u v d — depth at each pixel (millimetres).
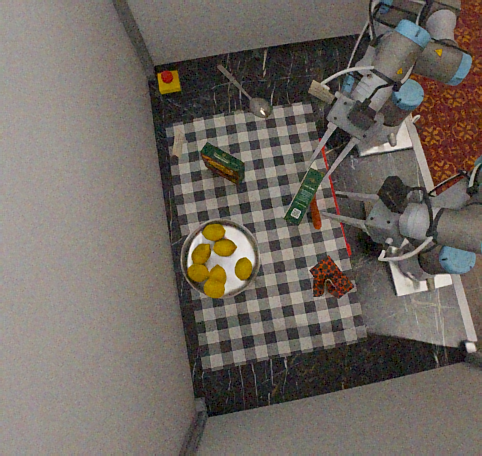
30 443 264
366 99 533
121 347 496
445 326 958
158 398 616
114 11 808
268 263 991
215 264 989
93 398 383
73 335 369
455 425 617
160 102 1089
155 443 551
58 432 305
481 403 676
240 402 921
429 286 915
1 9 329
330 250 999
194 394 924
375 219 573
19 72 350
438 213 509
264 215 1018
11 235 296
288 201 1026
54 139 407
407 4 688
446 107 2021
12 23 348
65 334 353
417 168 1048
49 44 431
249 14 968
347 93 621
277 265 990
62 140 428
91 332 413
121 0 802
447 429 610
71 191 430
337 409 807
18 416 258
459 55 582
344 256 995
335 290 958
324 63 1117
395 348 947
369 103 535
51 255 356
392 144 995
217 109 1084
